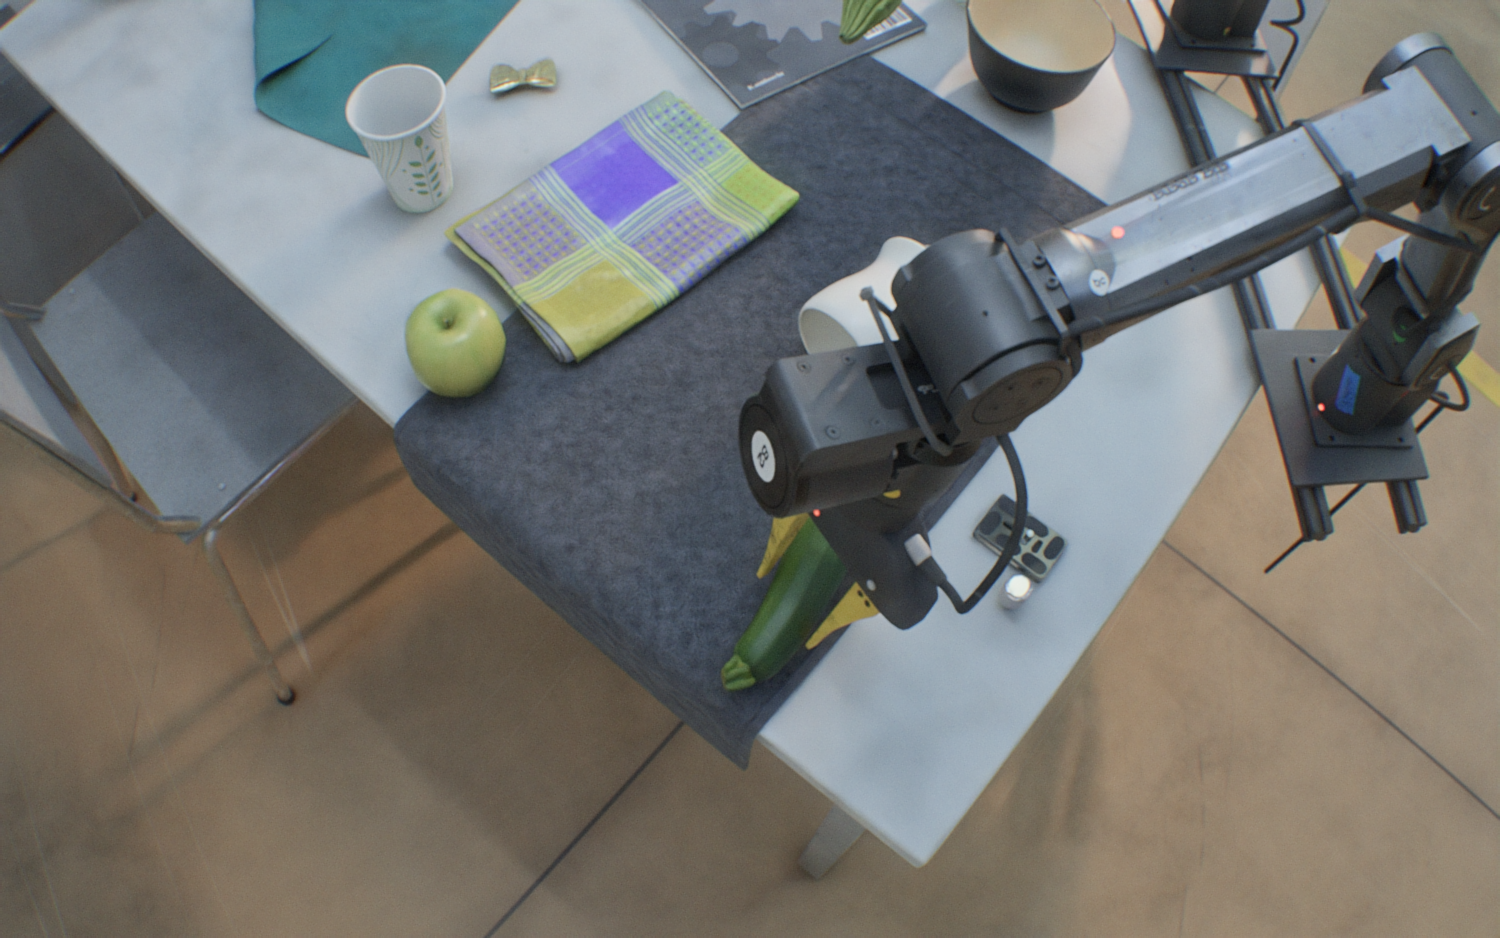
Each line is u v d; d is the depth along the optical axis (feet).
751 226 2.920
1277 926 4.460
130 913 4.423
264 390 3.882
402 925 4.478
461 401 2.759
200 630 5.011
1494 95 6.802
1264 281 2.971
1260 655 5.011
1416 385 2.313
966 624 2.546
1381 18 7.050
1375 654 5.004
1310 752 4.804
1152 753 4.820
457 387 2.657
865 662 2.508
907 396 1.622
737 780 4.776
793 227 2.990
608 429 2.730
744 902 4.555
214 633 5.007
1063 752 4.828
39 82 3.319
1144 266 1.511
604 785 4.759
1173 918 4.499
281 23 3.319
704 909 4.541
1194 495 5.362
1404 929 4.410
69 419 3.241
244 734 4.809
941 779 2.396
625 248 2.912
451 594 5.114
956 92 3.236
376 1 3.400
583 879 4.586
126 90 3.272
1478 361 5.752
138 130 3.189
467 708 4.891
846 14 2.034
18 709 4.802
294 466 5.378
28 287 4.676
